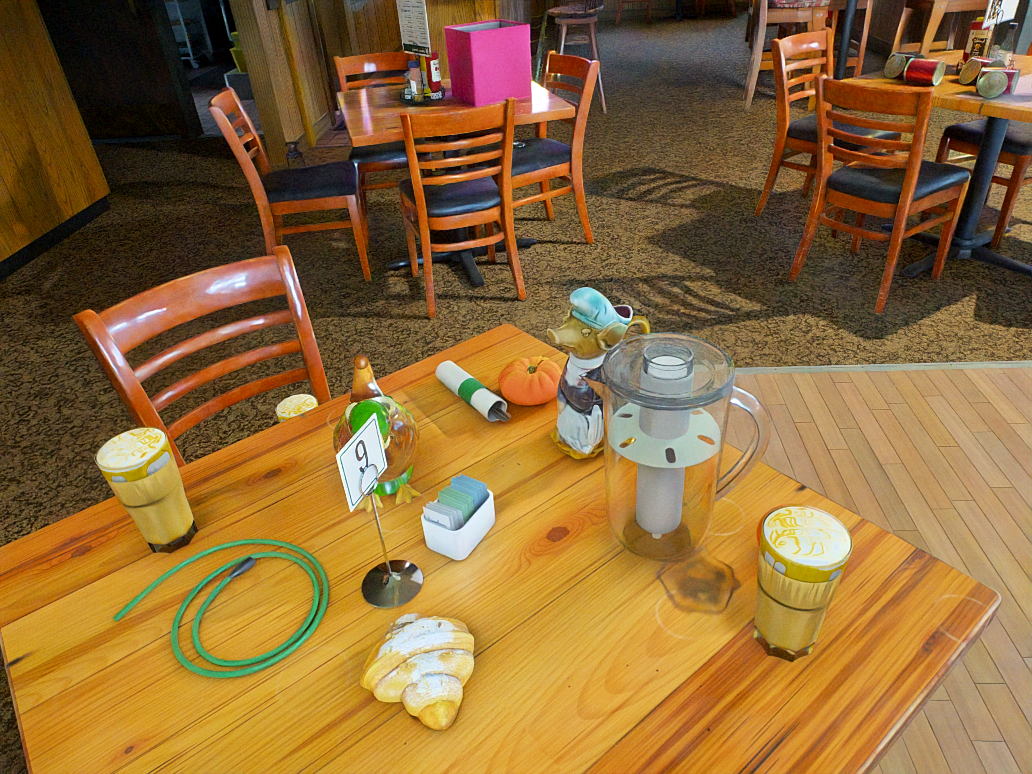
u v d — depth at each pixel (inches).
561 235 145.74
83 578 35.31
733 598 31.81
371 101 125.10
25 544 37.59
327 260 142.64
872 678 28.18
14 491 88.11
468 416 44.64
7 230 144.76
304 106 209.45
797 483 37.71
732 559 33.68
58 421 100.47
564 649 30.18
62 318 128.18
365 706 28.57
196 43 357.24
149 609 33.41
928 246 130.20
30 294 137.98
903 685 27.85
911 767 53.89
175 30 367.24
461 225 113.30
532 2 410.41
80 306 131.95
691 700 27.89
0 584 35.33
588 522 36.30
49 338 121.96
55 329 124.68
